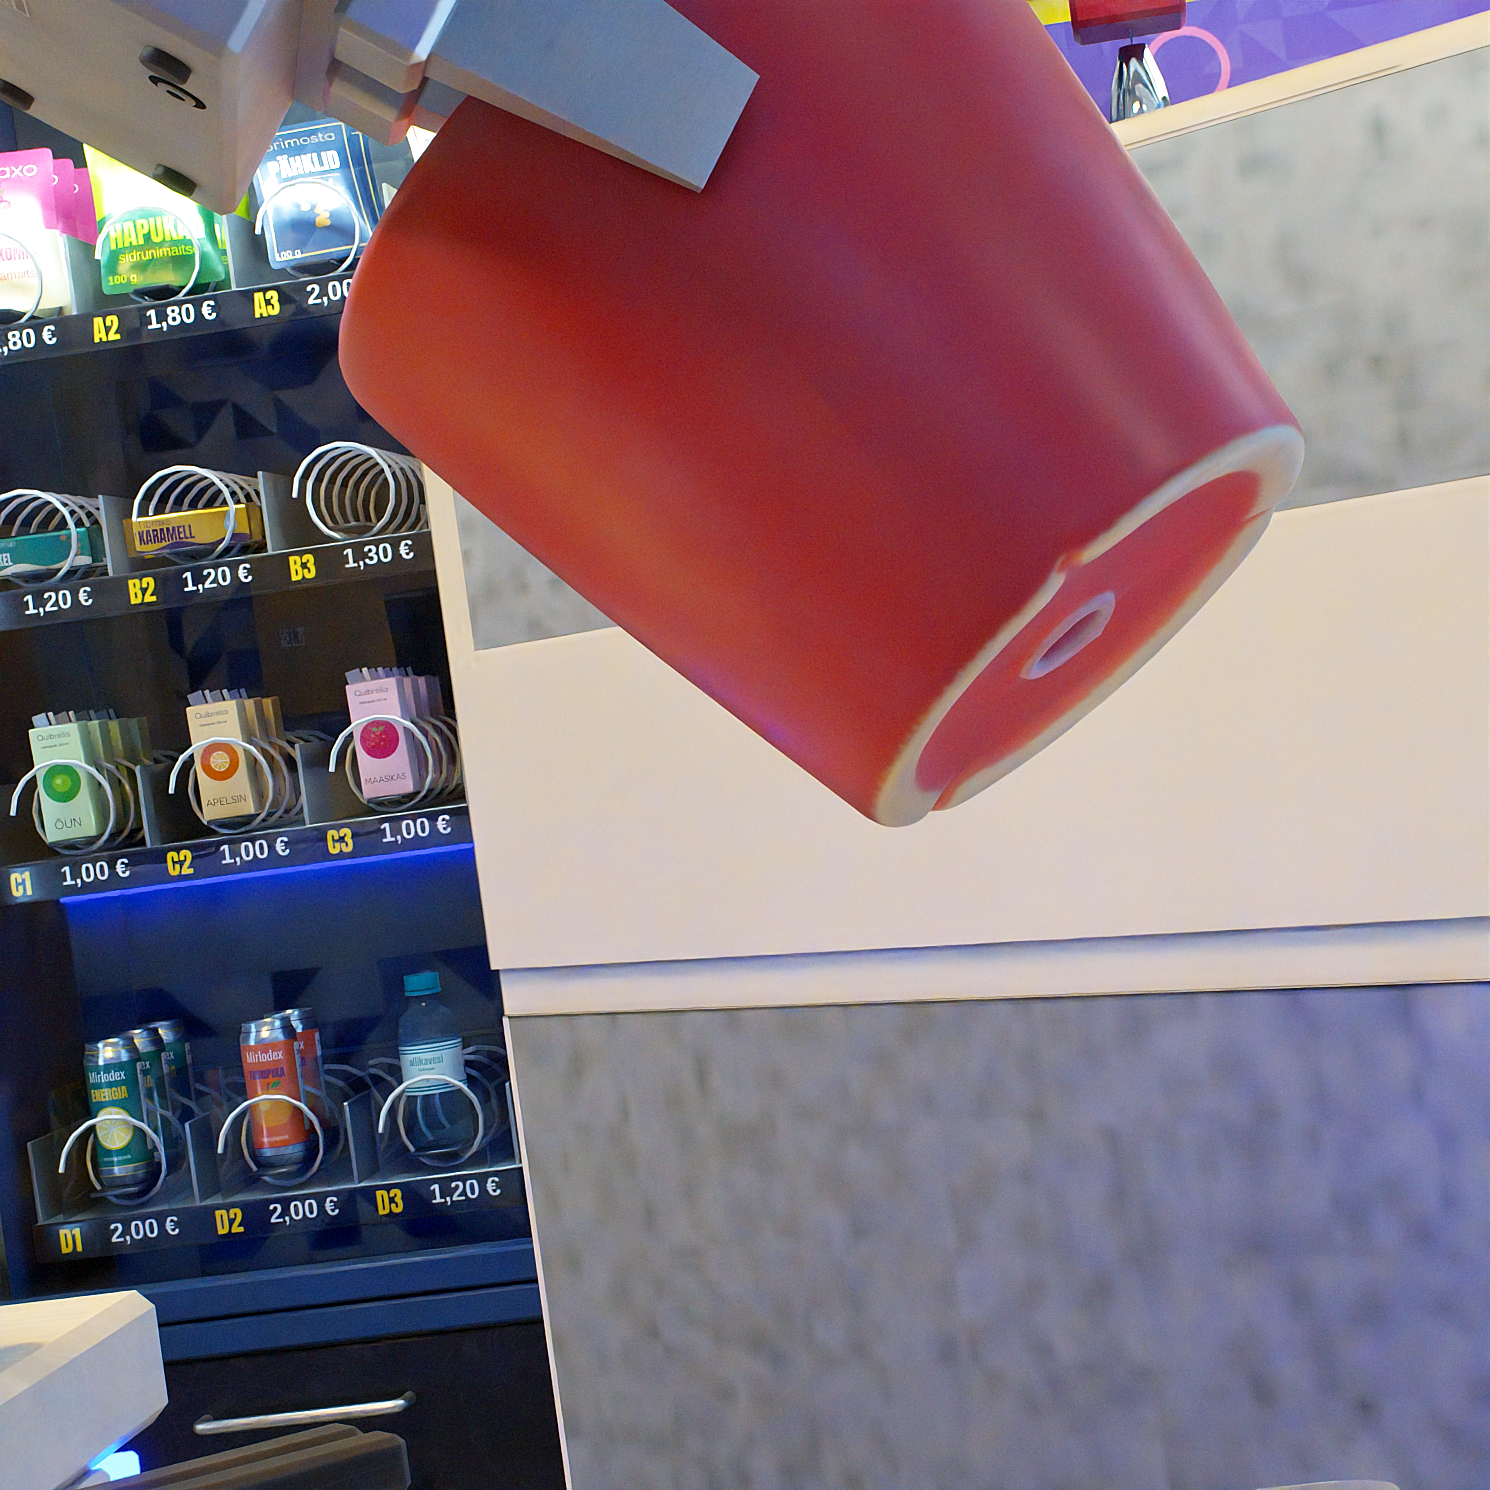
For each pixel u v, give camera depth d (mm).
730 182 444
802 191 443
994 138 452
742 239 443
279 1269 3092
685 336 446
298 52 464
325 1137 3394
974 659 443
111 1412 769
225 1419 3040
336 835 3255
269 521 3272
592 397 453
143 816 3289
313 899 3743
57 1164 3378
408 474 3363
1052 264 447
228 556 3346
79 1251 3296
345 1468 478
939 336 441
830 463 443
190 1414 3078
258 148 479
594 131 432
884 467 441
